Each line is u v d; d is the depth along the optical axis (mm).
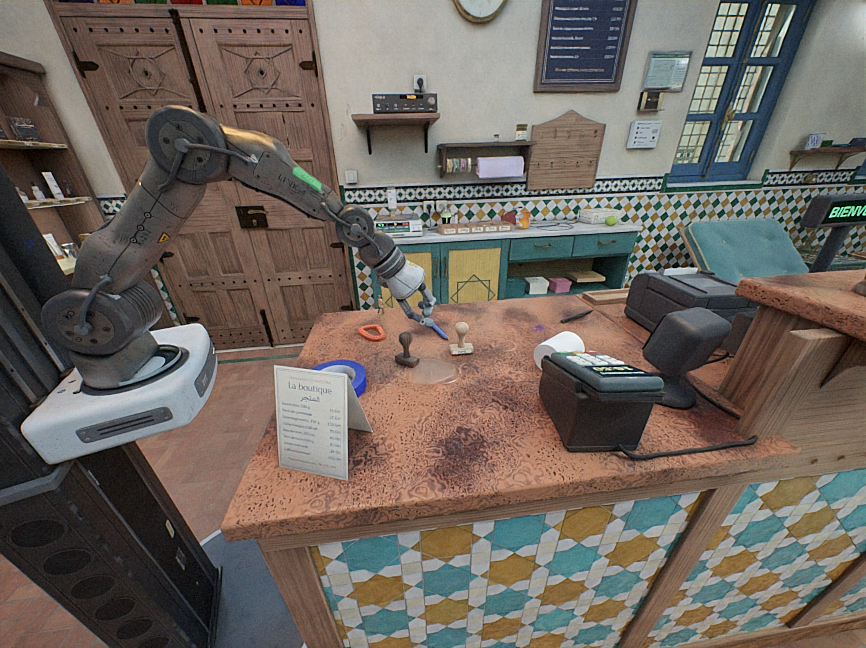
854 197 536
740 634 860
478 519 460
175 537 730
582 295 937
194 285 2266
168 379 498
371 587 526
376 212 2191
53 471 460
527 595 609
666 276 709
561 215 2355
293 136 1940
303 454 420
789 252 2168
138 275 463
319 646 582
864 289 408
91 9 1591
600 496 470
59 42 1634
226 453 1593
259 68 1779
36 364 471
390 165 2071
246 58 1755
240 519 368
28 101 1680
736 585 707
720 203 2462
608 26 1867
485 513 455
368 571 505
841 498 583
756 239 2203
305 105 1873
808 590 774
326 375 391
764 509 568
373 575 510
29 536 463
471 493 391
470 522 461
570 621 687
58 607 1041
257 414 1844
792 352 390
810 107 2220
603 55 1929
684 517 545
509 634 681
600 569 594
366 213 487
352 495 391
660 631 780
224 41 1706
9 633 984
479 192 2211
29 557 475
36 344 484
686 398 506
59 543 486
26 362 458
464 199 2221
